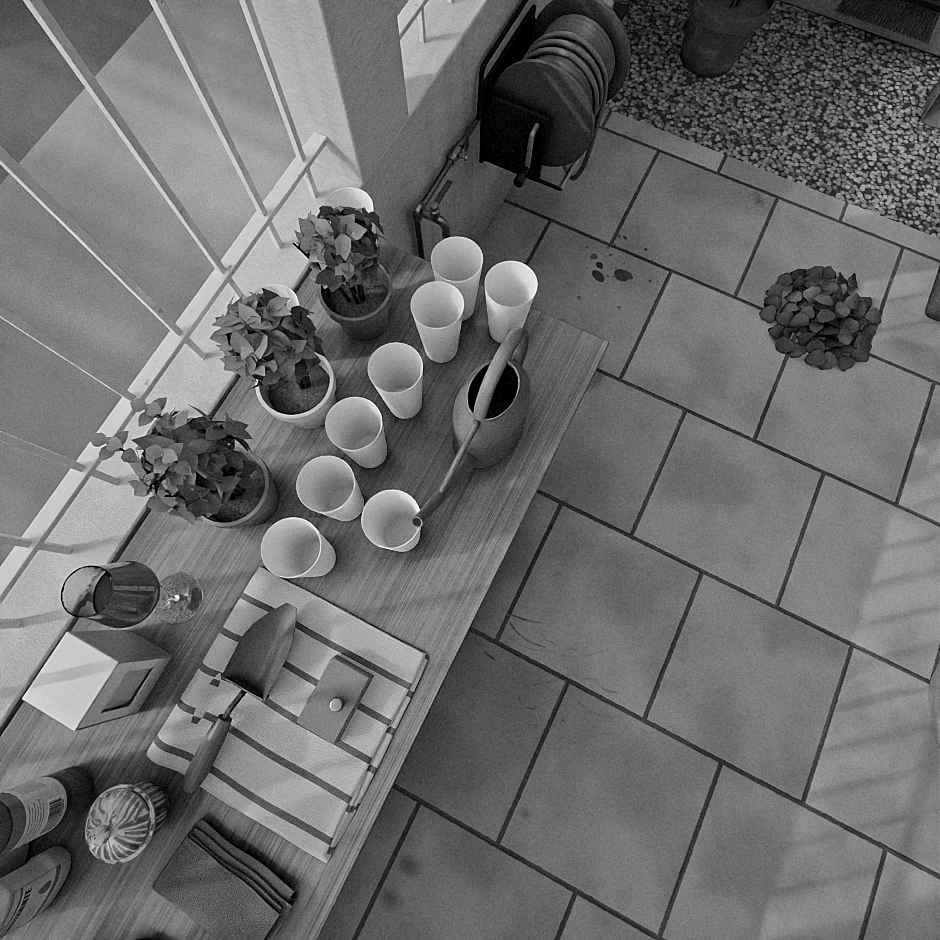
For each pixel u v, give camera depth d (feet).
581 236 6.879
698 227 6.911
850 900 5.026
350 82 3.100
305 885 2.663
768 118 7.355
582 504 5.992
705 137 7.275
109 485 3.184
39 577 3.048
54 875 2.570
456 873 5.089
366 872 5.093
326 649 2.921
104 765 2.802
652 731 5.400
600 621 5.672
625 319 6.576
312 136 3.458
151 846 2.707
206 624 2.982
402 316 3.465
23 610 3.002
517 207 6.993
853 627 5.651
